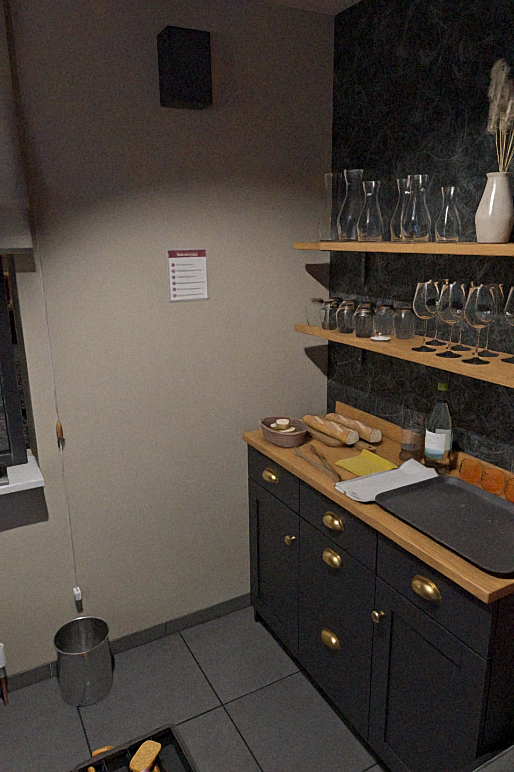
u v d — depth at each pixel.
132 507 2.211
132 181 1.933
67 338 1.947
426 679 1.509
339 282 2.353
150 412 2.157
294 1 2.013
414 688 1.559
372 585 1.653
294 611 2.114
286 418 2.249
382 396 2.210
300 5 2.050
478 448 1.824
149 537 2.277
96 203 1.893
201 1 1.908
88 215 1.890
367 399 2.295
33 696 2.113
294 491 1.988
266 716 2.010
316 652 2.007
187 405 2.226
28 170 1.774
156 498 2.253
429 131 1.823
